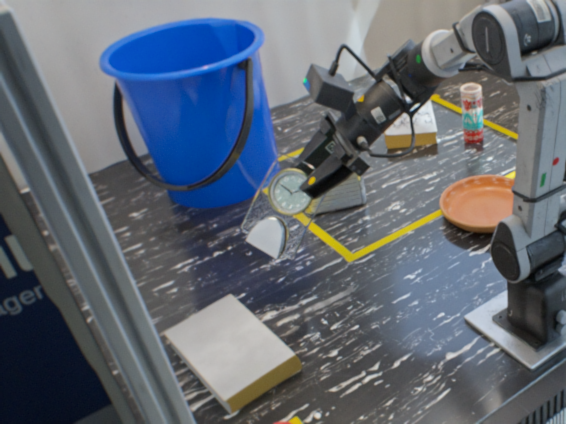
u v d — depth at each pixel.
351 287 1.079
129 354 0.510
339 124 0.965
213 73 1.152
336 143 1.010
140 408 0.559
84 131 1.388
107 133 1.423
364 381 0.921
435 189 1.292
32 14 1.254
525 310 0.934
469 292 1.051
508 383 0.901
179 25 1.319
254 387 0.900
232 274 1.126
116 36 1.355
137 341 0.517
